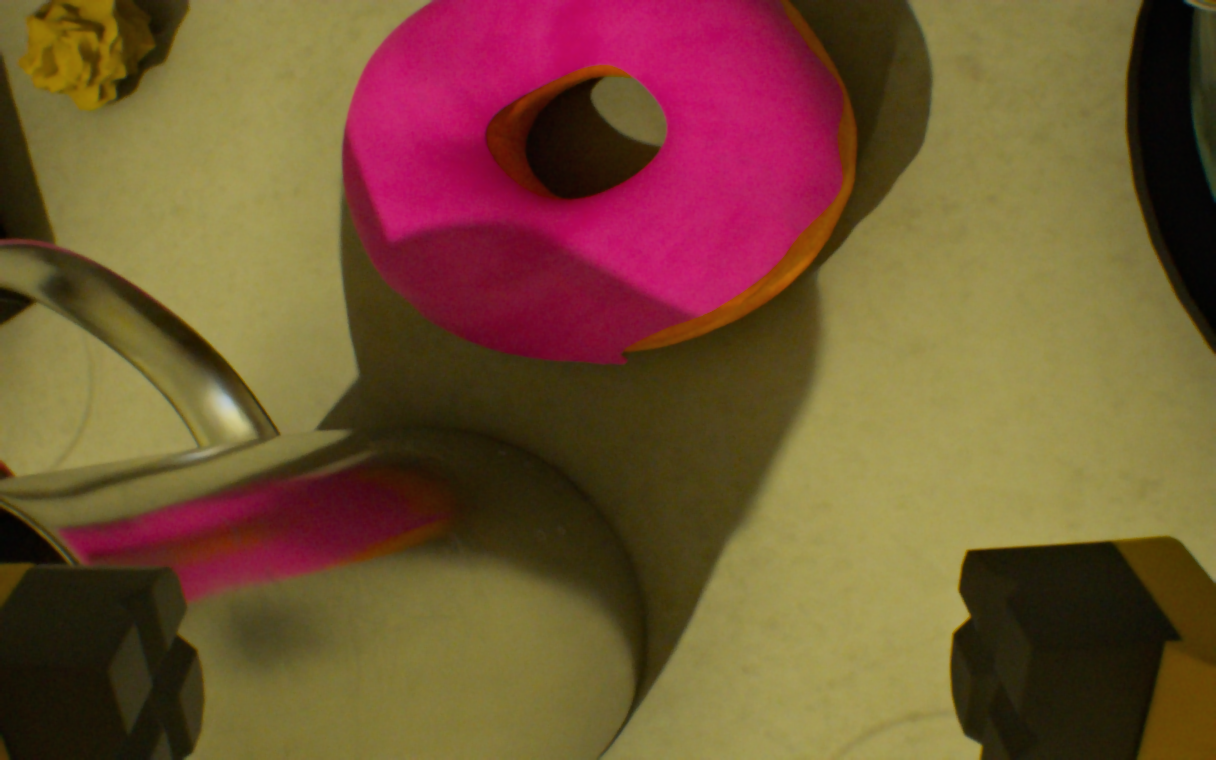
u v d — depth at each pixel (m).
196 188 0.352
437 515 0.257
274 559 0.219
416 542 0.246
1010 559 0.098
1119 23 0.264
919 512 0.275
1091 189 0.265
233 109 0.349
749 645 0.287
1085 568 0.096
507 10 0.275
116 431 0.359
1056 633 0.088
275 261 0.341
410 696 0.229
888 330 0.280
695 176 0.256
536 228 0.270
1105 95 0.264
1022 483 0.267
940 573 0.273
